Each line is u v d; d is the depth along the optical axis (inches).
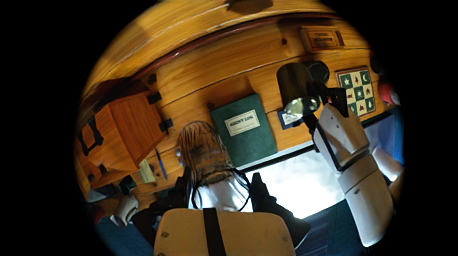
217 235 4.06
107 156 13.37
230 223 4.64
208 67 19.81
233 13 12.31
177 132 23.02
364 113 21.81
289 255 3.83
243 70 20.09
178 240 3.78
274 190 27.86
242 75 20.33
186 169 7.10
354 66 19.28
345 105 9.02
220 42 18.55
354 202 7.82
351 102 21.21
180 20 9.84
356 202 7.67
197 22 11.77
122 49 8.99
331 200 29.49
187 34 13.94
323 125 10.79
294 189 27.93
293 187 27.76
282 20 16.14
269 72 20.20
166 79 20.11
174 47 16.28
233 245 3.89
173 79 20.18
